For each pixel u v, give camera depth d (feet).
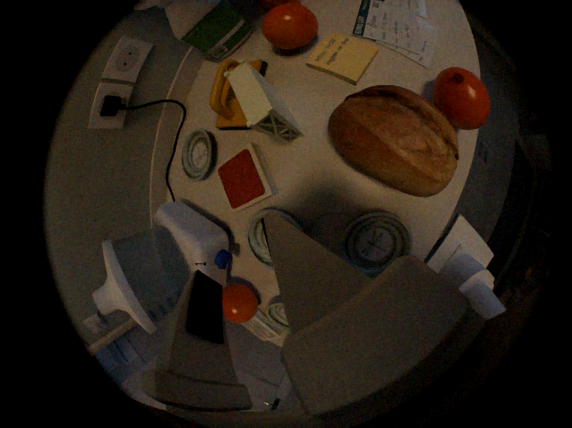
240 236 0.814
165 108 0.658
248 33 0.518
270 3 0.382
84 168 0.238
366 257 0.605
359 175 0.579
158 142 0.745
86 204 0.300
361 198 0.594
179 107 0.758
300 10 0.279
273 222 0.166
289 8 0.268
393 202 0.557
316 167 0.623
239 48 0.590
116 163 0.494
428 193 0.351
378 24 0.347
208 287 0.185
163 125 0.717
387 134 0.307
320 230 0.671
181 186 0.915
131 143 0.558
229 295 0.715
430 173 0.294
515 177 1.413
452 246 0.666
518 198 1.416
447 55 0.276
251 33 0.545
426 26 0.238
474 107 0.204
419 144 0.278
